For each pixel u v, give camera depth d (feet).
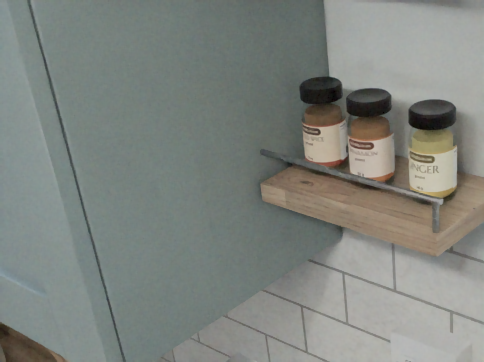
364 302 3.360
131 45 2.265
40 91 2.113
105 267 2.429
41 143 2.178
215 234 2.726
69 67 2.146
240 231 2.810
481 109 2.588
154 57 2.334
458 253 2.922
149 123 2.390
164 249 2.579
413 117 2.440
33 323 2.767
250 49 2.594
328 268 3.403
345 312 3.465
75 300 2.484
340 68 2.870
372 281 3.272
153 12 2.286
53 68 2.113
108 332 2.522
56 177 2.224
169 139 2.463
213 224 2.705
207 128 2.560
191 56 2.430
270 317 3.823
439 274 3.027
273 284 3.690
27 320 2.787
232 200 2.737
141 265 2.530
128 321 2.559
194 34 2.414
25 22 2.027
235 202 2.750
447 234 2.445
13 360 5.556
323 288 3.483
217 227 2.723
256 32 2.591
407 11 2.592
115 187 2.369
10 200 2.508
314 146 2.750
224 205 2.716
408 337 3.120
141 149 2.397
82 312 2.492
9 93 2.162
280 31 2.667
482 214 2.568
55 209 2.298
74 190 2.278
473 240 2.852
